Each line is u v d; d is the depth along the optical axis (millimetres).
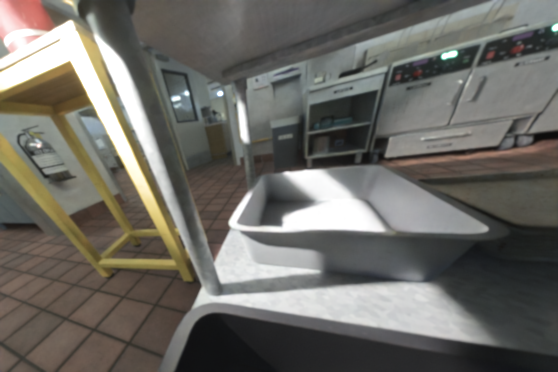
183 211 290
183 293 720
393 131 1529
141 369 500
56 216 684
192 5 262
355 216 600
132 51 186
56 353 591
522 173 483
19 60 387
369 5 364
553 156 1172
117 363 527
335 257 383
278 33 401
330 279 400
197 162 3724
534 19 1460
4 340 681
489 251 374
